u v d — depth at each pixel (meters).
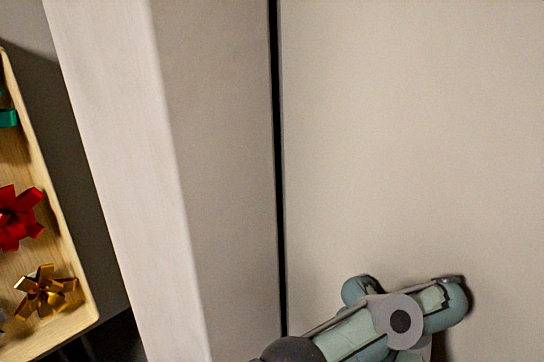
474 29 0.149
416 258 0.209
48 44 0.360
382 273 0.230
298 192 0.253
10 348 0.443
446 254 0.195
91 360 1.233
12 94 0.341
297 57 0.212
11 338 0.448
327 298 0.275
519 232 0.166
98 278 0.484
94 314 0.465
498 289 0.183
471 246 0.184
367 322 0.170
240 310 0.284
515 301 0.179
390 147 0.194
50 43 0.361
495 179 0.165
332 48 0.195
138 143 0.226
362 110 0.197
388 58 0.177
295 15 0.203
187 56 0.191
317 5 0.191
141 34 0.180
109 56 0.210
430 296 0.180
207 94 0.204
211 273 0.255
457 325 0.207
